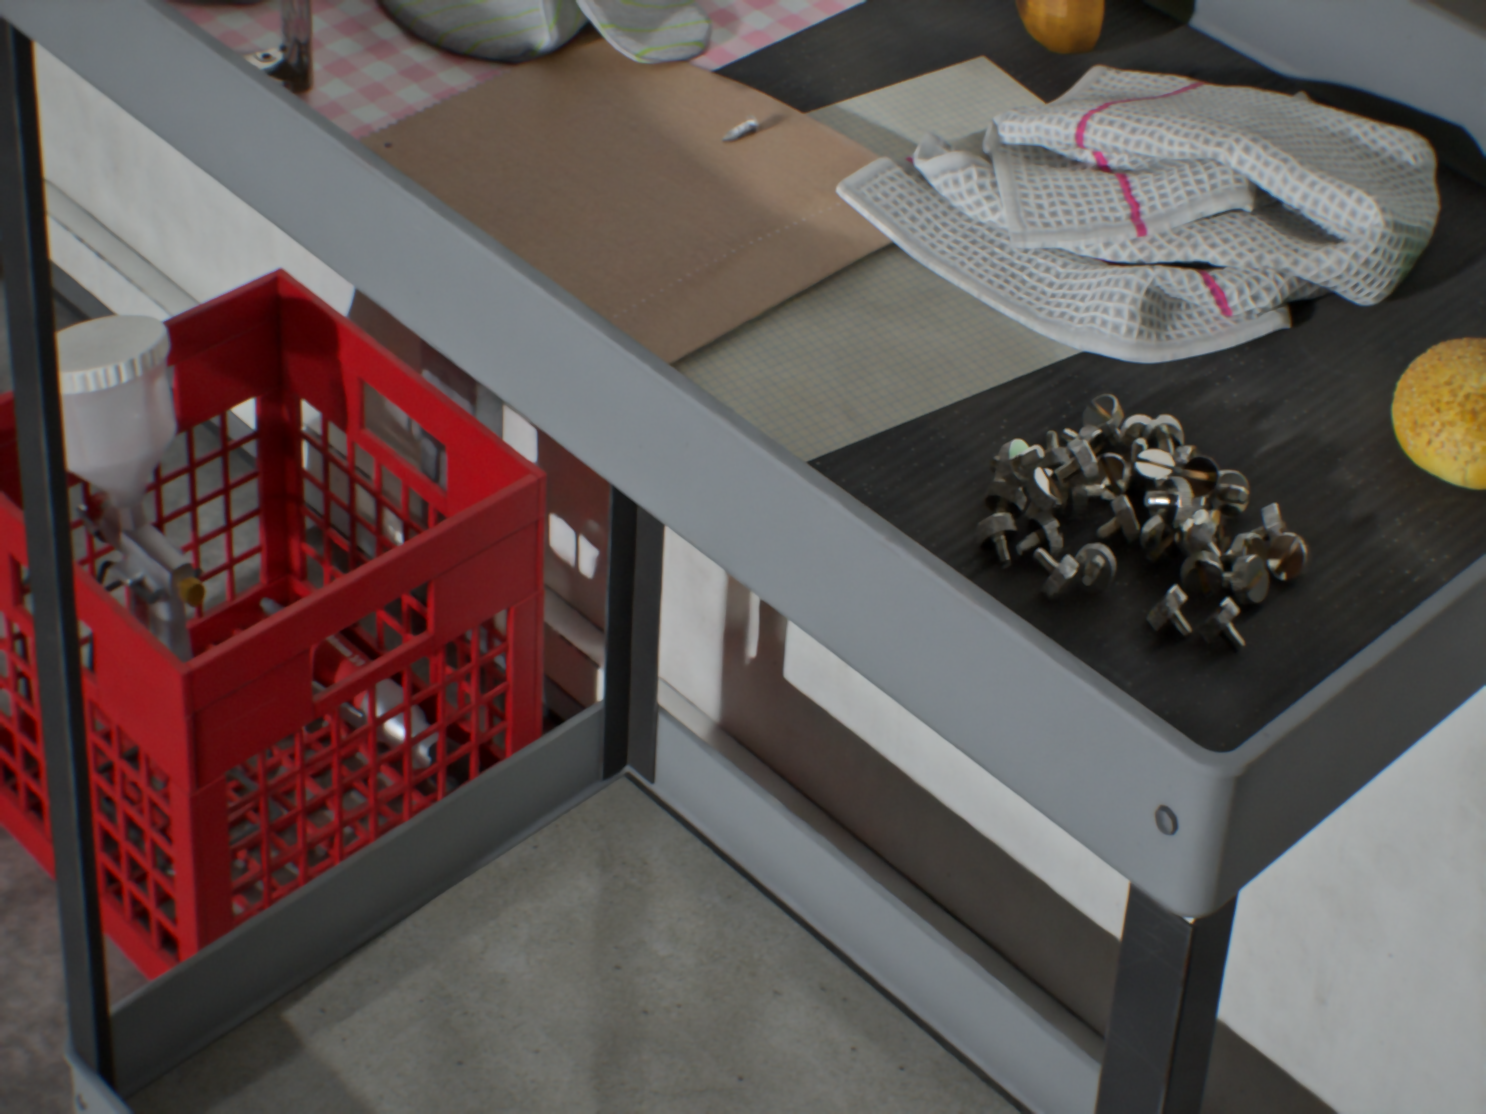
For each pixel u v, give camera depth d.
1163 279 1.229
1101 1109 1.046
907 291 1.256
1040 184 1.288
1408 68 1.380
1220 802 0.953
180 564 2.115
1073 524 1.137
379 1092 1.819
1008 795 1.996
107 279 2.655
